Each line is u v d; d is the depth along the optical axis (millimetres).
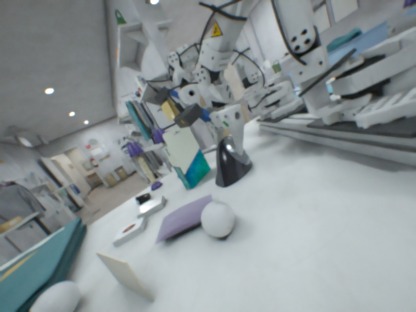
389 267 123
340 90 221
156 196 492
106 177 7026
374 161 216
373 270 124
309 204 199
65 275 323
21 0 1769
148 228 336
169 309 167
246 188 295
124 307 196
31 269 338
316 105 234
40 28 2094
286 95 467
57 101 3886
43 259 353
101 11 2232
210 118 335
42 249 422
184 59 397
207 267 187
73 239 409
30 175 4549
